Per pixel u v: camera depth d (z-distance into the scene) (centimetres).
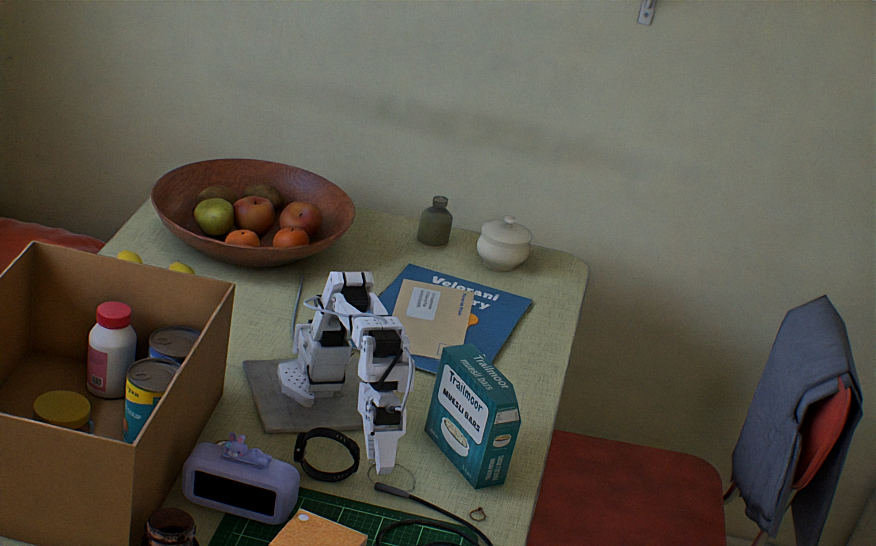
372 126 251.4
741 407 266.6
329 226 232.8
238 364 198.5
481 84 243.3
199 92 254.4
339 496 175.4
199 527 166.2
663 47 233.5
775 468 205.2
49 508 154.7
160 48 251.3
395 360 162.5
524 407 200.1
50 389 185.2
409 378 158.7
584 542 219.1
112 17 249.9
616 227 252.3
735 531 281.9
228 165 240.2
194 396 172.5
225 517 168.2
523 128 246.0
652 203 248.6
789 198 242.9
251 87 251.9
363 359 162.5
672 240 251.5
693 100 237.3
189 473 166.5
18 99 262.3
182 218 230.3
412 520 172.5
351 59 245.5
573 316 225.5
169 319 185.6
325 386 188.1
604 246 254.7
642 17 231.2
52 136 265.0
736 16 228.3
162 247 224.6
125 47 252.5
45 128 264.4
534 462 188.7
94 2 249.0
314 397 192.4
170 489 171.2
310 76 248.6
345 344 187.0
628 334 263.1
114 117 260.4
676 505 231.3
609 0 231.2
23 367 188.6
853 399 204.3
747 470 224.1
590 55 236.8
